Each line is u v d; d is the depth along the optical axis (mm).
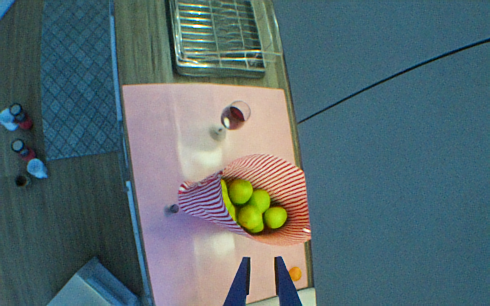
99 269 1480
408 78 223
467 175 199
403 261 290
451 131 201
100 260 1612
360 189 328
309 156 403
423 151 236
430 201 243
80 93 1419
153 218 822
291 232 779
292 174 684
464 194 207
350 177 339
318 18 298
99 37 1389
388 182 287
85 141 1478
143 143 780
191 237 872
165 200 827
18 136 1331
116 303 1441
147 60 743
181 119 810
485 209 191
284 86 922
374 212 316
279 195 803
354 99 297
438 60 185
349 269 377
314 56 332
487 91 155
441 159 220
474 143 184
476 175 191
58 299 848
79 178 1504
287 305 152
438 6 156
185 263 877
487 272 199
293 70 381
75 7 1283
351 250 366
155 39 739
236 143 885
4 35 1155
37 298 1498
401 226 284
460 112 187
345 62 289
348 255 373
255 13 840
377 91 263
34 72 1293
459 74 173
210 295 921
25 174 1383
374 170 301
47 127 1381
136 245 1515
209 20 756
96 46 1395
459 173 206
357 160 321
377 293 336
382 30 225
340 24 272
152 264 839
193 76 802
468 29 143
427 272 262
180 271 874
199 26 749
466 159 196
